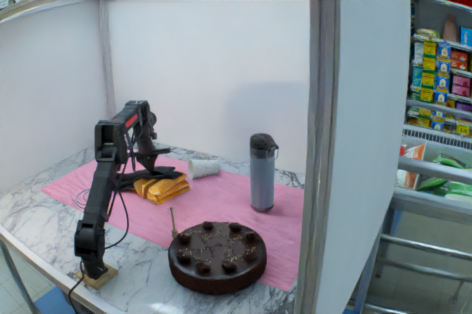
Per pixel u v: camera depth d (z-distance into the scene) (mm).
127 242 1151
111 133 1088
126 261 1067
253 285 980
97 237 948
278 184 1476
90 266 946
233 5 1409
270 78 1457
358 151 585
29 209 1309
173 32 1590
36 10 1345
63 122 1685
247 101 1546
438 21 3241
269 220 1256
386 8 647
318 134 459
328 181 469
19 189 1452
